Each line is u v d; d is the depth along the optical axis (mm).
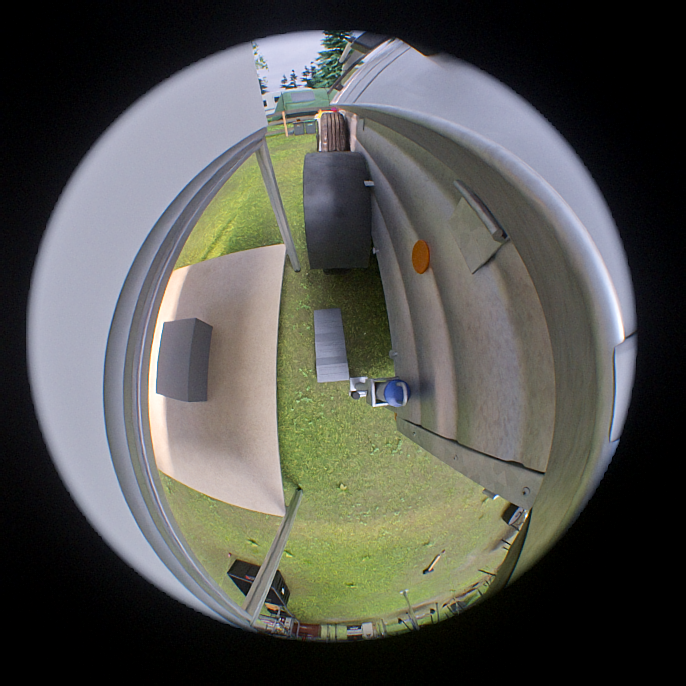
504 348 105
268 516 626
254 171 1623
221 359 678
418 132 63
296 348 921
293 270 1046
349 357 902
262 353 682
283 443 786
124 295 77
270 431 598
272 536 580
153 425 575
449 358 204
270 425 605
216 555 412
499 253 96
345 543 568
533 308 70
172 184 90
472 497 591
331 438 792
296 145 1969
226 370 665
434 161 131
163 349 562
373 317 957
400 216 296
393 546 527
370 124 265
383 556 495
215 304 753
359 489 702
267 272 788
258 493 514
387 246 411
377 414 819
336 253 571
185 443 564
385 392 310
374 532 592
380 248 475
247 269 800
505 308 104
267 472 547
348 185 425
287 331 947
